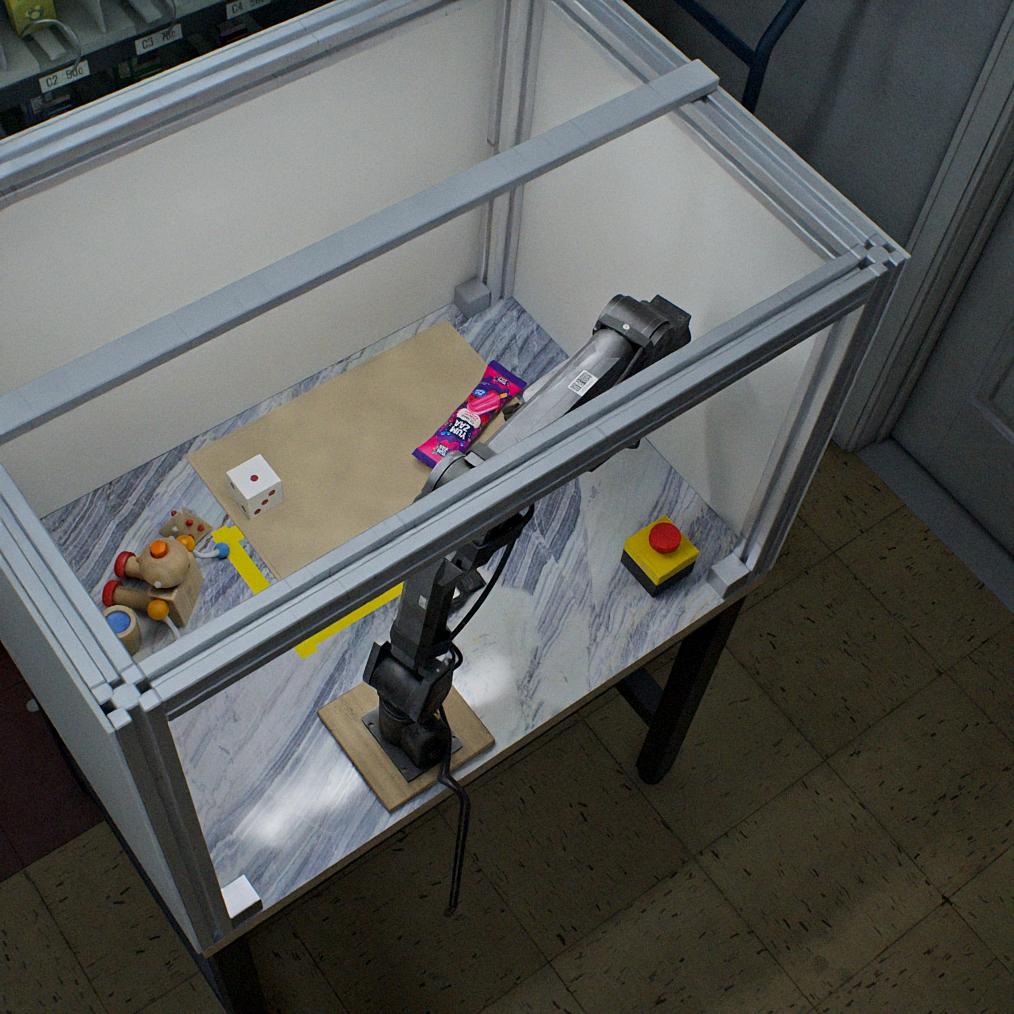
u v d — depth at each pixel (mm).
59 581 1140
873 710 2594
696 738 2541
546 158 1404
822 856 2441
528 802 2457
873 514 2820
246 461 1868
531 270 2029
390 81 1671
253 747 1717
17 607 1211
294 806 1681
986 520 2794
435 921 2337
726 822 2462
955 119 2249
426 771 1702
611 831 2439
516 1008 2272
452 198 1367
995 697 2624
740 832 2454
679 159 1614
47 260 1538
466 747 1722
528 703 1772
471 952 2314
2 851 2347
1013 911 2411
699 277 1696
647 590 1863
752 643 2650
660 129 1615
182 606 1765
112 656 1108
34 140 1393
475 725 1738
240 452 1936
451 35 1679
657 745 2358
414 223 1346
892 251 1402
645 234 1745
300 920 2323
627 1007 2285
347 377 2015
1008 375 2555
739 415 1772
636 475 1963
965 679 2640
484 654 1804
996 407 2638
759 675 2616
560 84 1736
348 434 1963
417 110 1739
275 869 1640
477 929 2335
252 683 1761
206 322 1267
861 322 1436
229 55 1475
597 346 1520
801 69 2485
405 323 2066
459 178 1381
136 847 1534
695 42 2688
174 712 1117
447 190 1372
